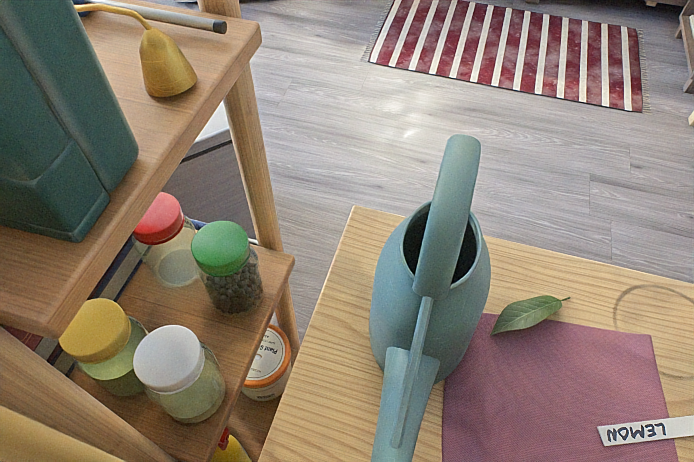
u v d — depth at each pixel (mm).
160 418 492
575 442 421
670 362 465
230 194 1269
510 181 1669
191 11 364
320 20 2228
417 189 1644
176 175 1127
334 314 491
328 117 1848
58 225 228
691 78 1887
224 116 1139
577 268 525
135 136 286
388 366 388
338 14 2259
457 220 325
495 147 1764
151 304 566
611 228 1557
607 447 419
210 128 1115
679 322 489
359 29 2190
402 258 368
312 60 2053
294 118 1843
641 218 1582
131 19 357
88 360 428
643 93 1947
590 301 502
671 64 2062
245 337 544
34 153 200
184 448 476
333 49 2100
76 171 225
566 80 1984
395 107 1885
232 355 532
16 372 242
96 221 250
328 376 454
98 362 436
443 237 327
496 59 2061
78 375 517
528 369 459
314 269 1457
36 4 186
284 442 420
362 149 1751
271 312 568
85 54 216
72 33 206
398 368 377
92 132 230
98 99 229
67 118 215
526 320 476
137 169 271
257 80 1973
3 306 221
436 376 427
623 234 1544
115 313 443
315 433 424
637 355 467
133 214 263
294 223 1556
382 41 2128
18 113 188
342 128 1814
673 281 517
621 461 413
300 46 2110
